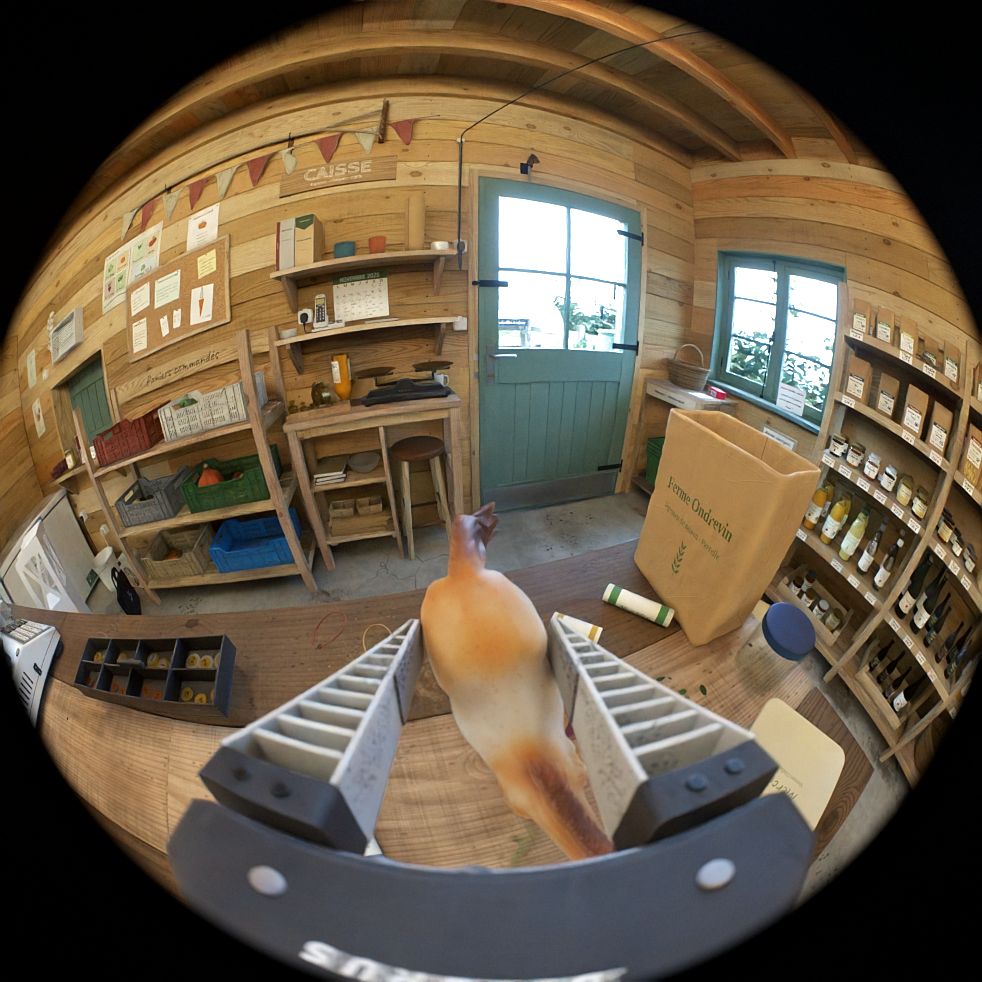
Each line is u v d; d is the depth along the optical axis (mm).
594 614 413
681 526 375
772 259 1123
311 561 1620
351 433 1677
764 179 767
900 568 633
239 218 864
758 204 938
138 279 704
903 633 446
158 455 1269
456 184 1150
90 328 627
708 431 312
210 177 606
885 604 592
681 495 372
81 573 970
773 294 1236
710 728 54
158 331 947
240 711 250
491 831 183
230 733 220
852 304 678
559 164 1174
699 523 340
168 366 1068
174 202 567
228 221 842
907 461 606
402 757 247
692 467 346
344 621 395
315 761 51
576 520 2172
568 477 2256
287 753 51
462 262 1399
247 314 1169
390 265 1307
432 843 169
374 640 373
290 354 1230
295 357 1274
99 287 533
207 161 516
